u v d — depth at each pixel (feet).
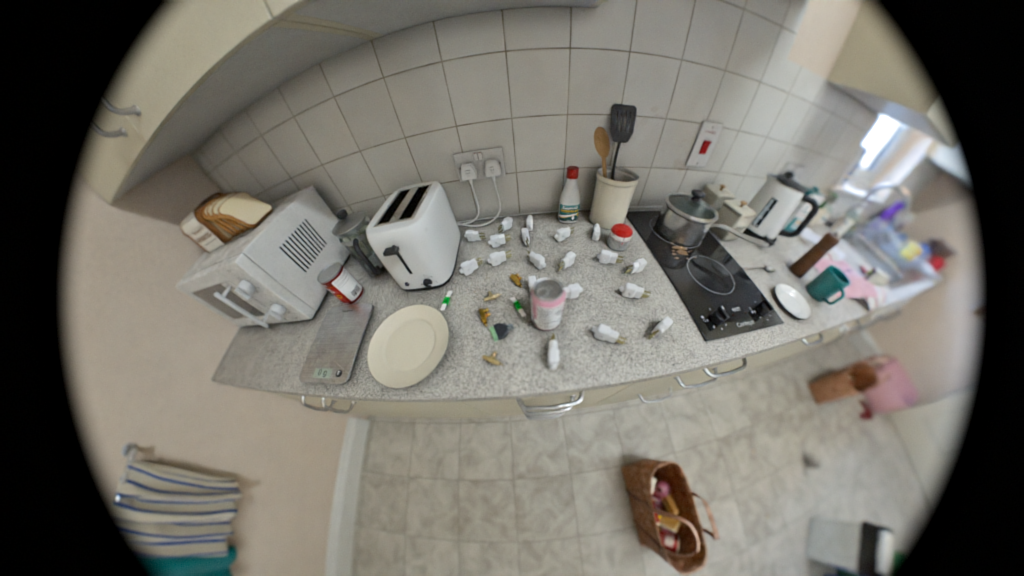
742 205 1.597
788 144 1.442
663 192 2.117
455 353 1.360
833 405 2.570
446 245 1.649
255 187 1.522
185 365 1.033
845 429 2.199
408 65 1.107
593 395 2.032
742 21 0.737
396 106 1.326
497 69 1.212
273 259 1.230
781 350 1.917
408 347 1.393
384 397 1.198
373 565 2.098
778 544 1.578
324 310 1.700
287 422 2.071
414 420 3.673
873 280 1.174
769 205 1.526
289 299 1.368
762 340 1.166
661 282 1.577
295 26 0.415
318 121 1.259
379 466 3.143
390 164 1.708
